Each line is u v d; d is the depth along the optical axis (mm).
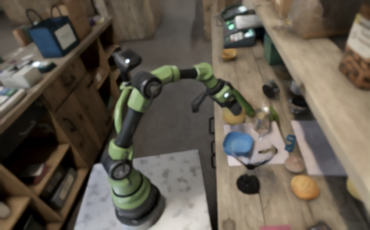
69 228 1617
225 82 742
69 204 1656
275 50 1169
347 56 470
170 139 2164
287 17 796
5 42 5722
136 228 749
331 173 676
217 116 964
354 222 571
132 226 741
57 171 1653
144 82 549
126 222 754
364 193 304
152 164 987
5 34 6375
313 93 461
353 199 616
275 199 647
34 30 1618
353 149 345
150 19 4360
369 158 329
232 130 885
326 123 400
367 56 411
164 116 2451
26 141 1727
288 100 976
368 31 404
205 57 3408
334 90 459
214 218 1521
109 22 2382
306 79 502
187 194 850
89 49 2247
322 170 688
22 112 1261
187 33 4309
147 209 742
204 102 2540
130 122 596
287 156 754
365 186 301
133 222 749
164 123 2360
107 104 2452
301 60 568
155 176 936
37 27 1707
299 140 790
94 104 2009
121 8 4058
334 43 613
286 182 683
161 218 793
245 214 627
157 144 2138
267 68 1204
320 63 545
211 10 3542
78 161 1850
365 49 415
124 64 773
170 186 888
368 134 362
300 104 887
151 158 1015
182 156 997
